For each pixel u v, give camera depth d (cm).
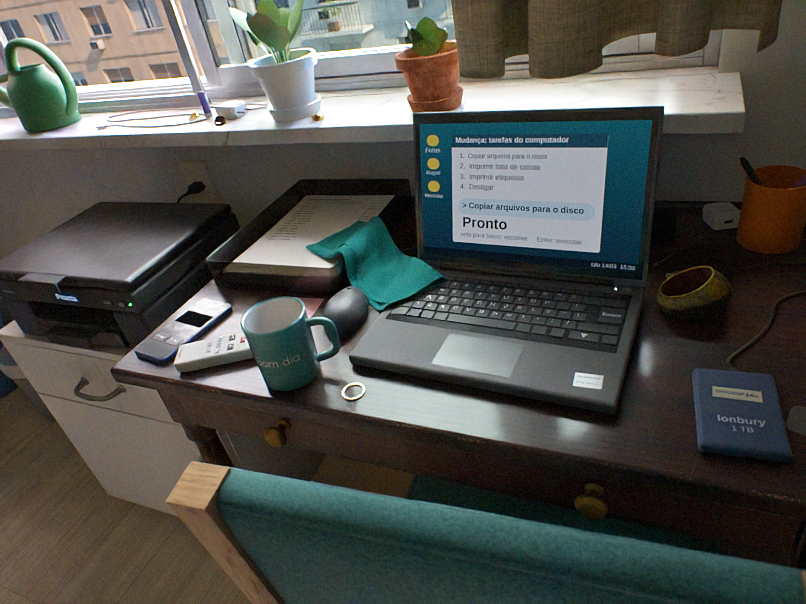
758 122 90.4
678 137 96.0
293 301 75.5
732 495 53.9
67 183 163.4
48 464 182.3
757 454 54.9
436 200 87.0
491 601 36.1
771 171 82.9
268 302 76.1
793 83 85.8
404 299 84.6
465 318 78.3
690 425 60.2
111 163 151.8
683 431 59.7
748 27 70.8
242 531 42.4
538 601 34.5
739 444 55.6
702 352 68.6
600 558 33.0
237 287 100.0
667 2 65.1
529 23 67.1
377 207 111.0
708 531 62.0
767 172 83.1
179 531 152.9
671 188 101.2
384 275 92.4
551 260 81.9
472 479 72.5
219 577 139.8
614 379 64.7
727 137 93.3
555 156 77.1
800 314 71.1
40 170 164.7
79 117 136.1
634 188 74.0
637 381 66.5
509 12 76.0
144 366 85.2
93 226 125.3
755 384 61.3
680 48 66.7
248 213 143.3
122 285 101.5
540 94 94.5
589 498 62.2
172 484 138.5
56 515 164.5
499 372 68.7
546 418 64.2
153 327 107.1
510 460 63.1
